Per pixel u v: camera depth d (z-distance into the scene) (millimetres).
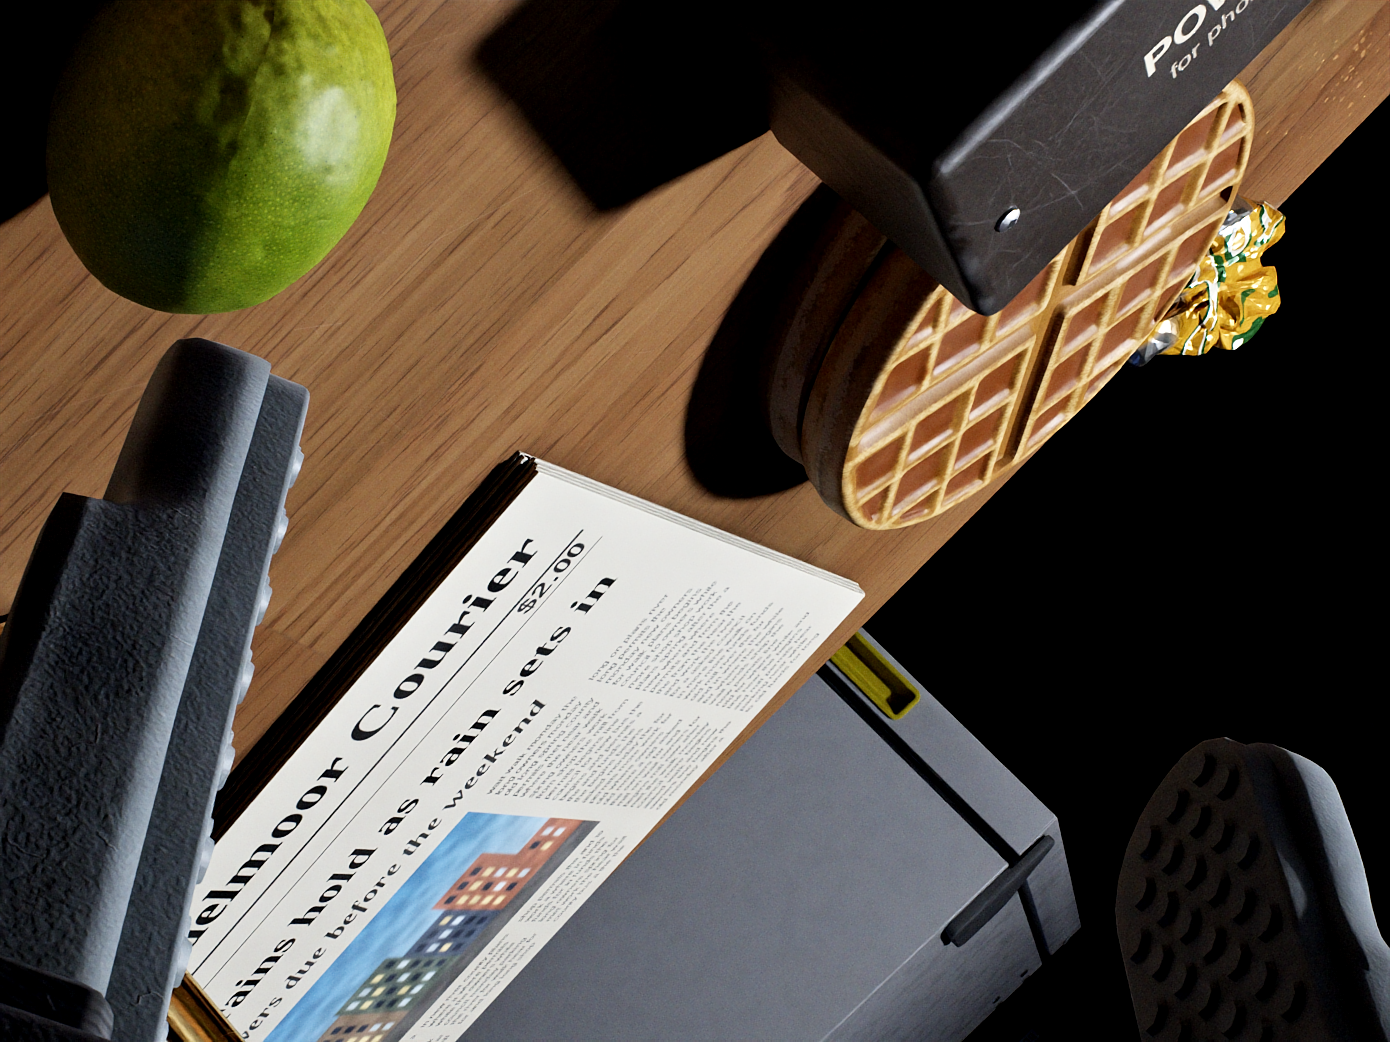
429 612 637
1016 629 4753
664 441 686
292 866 690
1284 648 4765
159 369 169
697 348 659
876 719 1858
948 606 4324
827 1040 1782
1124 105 533
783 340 670
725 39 532
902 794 1819
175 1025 495
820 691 1856
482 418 602
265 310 502
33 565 141
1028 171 522
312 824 679
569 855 851
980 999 2128
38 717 130
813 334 663
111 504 149
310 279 506
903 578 922
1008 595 4544
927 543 913
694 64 552
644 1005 1803
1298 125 875
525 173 535
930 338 661
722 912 1815
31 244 433
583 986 1816
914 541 900
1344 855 182
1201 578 4843
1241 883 181
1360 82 891
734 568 767
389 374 556
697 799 1847
